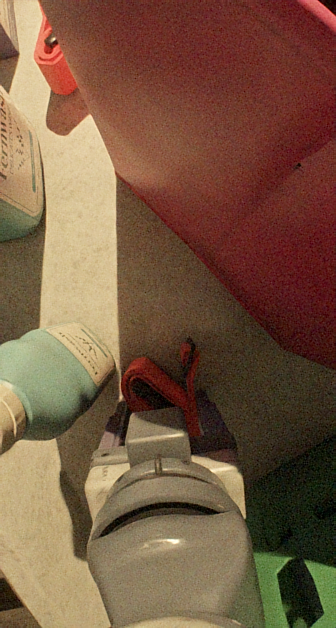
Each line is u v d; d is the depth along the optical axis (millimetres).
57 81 278
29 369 162
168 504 112
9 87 306
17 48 298
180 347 319
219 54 61
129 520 106
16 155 238
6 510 250
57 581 259
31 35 305
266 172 90
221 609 66
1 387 136
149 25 68
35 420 148
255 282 217
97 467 154
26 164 258
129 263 315
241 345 320
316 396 324
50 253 313
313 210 87
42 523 274
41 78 307
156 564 82
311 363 323
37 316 314
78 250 314
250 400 322
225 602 68
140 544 89
